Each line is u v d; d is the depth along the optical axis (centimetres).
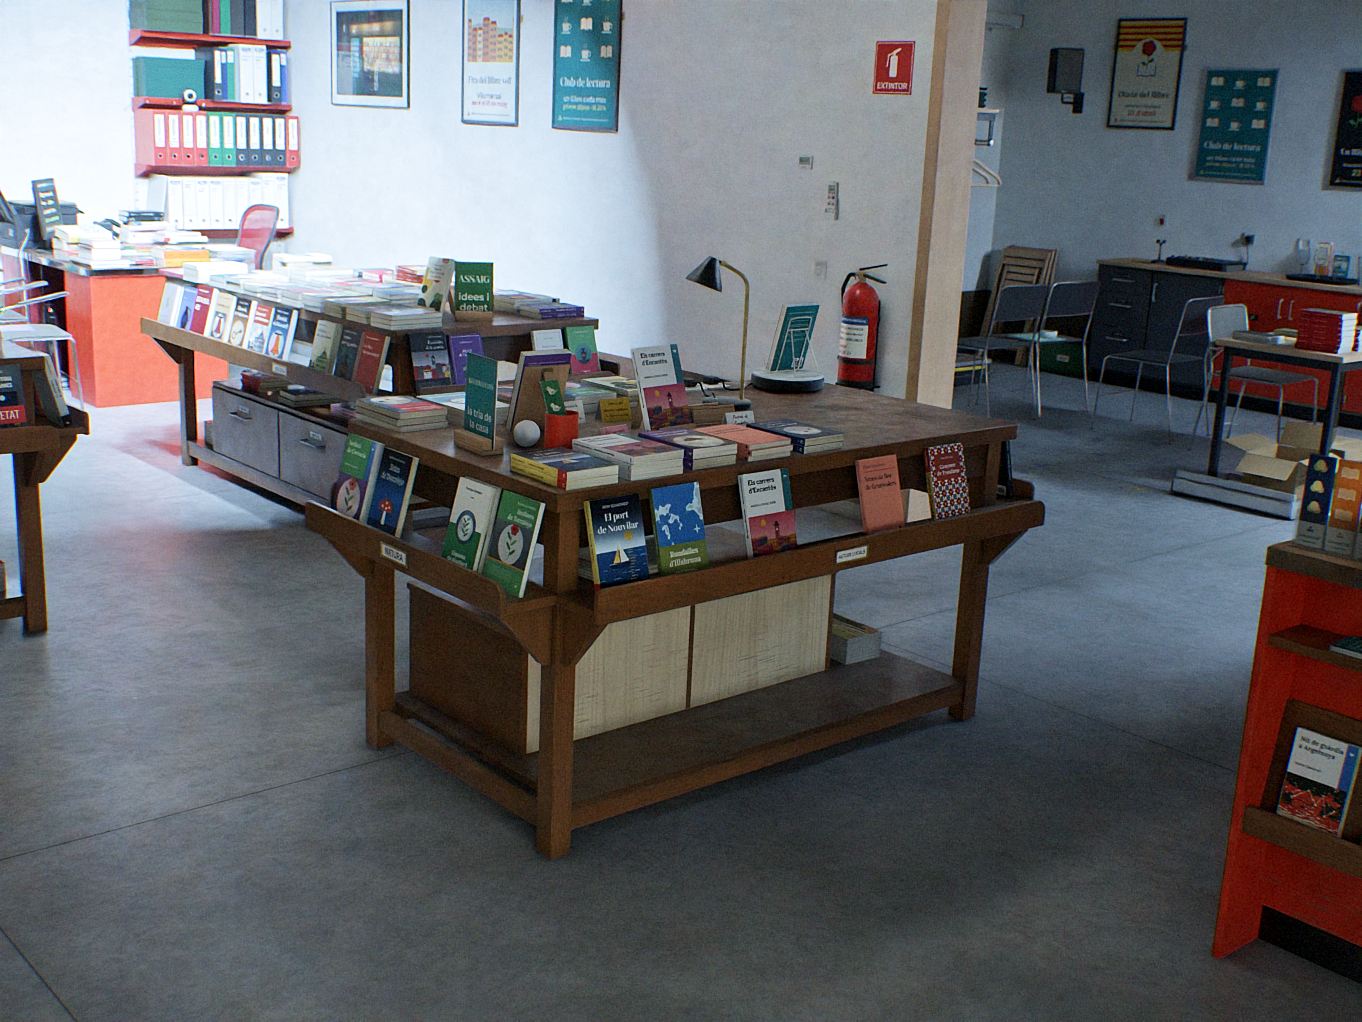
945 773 413.9
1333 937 322.2
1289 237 1011.5
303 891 336.7
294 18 994.5
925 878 355.5
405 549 355.3
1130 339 1054.3
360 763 403.2
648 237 758.4
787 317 462.9
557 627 341.8
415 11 887.9
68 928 317.5
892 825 381.7
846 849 367.9
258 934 318.6
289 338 607.5
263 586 545.6
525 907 334.3
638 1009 298.1
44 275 904.5
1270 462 751.2
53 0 915.9
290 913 327.3
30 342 896.1
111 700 437.3
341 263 989.4
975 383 1051.2
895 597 566.8
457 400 404.4
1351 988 317.3
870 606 554.8
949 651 510.8
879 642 463.3
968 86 619.5
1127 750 435.2
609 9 756.6
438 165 890.4
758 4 681.9
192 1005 292.7
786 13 669.9
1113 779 415.1
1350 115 969.8
